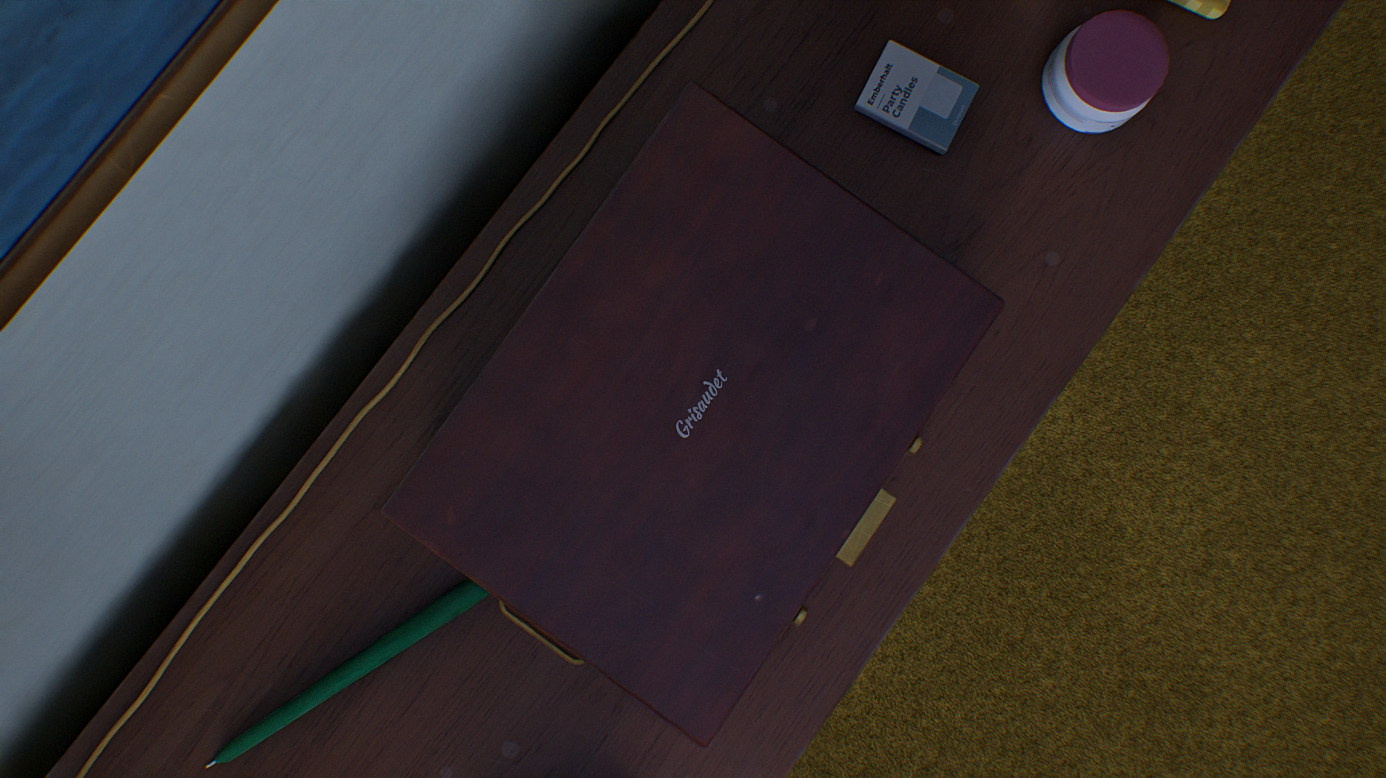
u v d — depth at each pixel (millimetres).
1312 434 1836
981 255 994
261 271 791
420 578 956
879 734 1776
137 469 831
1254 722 1792
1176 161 1006
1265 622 1807
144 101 521
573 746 946
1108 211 1000
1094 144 1005
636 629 834
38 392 645
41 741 1052
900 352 858
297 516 959
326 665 948
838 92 1004
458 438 844
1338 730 1794
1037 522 1813
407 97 813
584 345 852
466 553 836
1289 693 1797
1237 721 1791
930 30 1012
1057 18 1015
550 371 850
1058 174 1002
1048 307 991
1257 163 1876
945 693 1784
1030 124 1006
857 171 998
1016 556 1807
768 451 848
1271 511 1823
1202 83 1013
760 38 1007
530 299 981
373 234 930
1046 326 989
